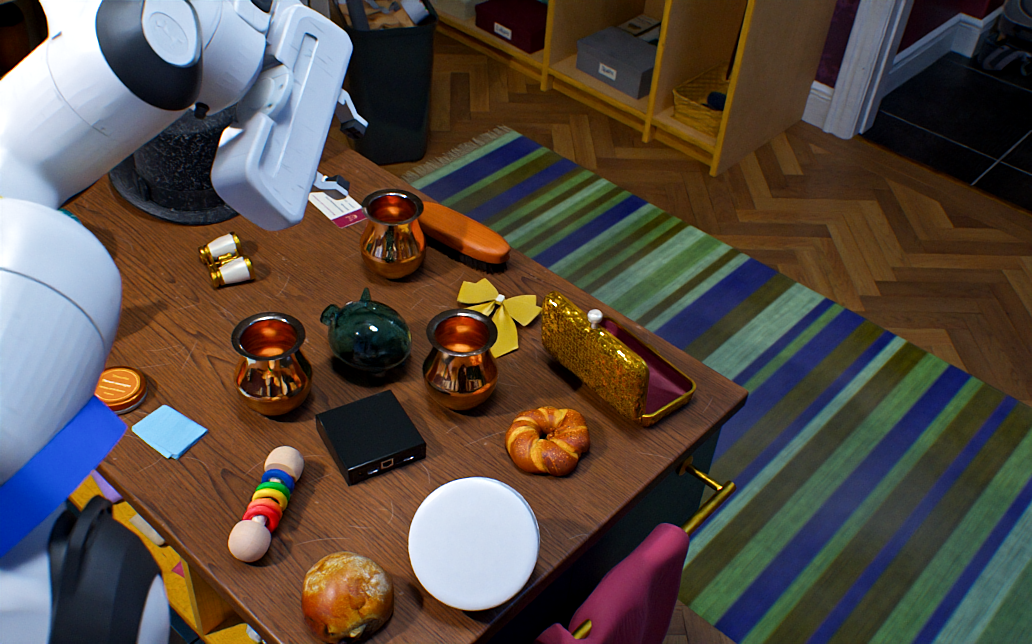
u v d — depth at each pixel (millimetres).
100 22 701
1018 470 2585
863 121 3752
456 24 4033
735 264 3145
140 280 1553
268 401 1313
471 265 1620
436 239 1632
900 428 2670
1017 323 3023
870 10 3463
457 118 3693
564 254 3132
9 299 524
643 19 4051
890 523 2436
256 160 851
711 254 3175
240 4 839
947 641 2208
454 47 4093
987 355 2910
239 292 1546
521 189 3376
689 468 1434
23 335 518
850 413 2700
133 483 1270
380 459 1285
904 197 3483
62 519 529
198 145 1608
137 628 521
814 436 2631
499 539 1125
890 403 2736
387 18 3192
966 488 2531
